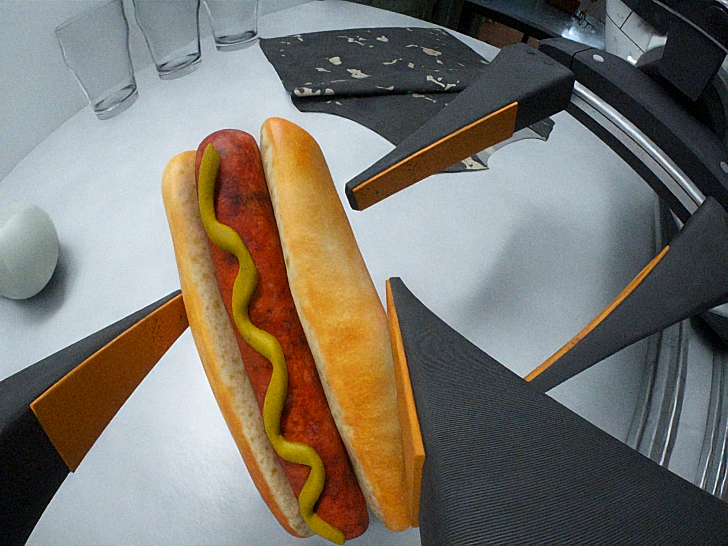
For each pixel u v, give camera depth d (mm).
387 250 234
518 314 217
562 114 383
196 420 164
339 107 319
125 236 222
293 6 541
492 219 259
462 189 274
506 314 216
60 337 173
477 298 221
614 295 233
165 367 177
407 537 141
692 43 61
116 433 150
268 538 134
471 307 217
